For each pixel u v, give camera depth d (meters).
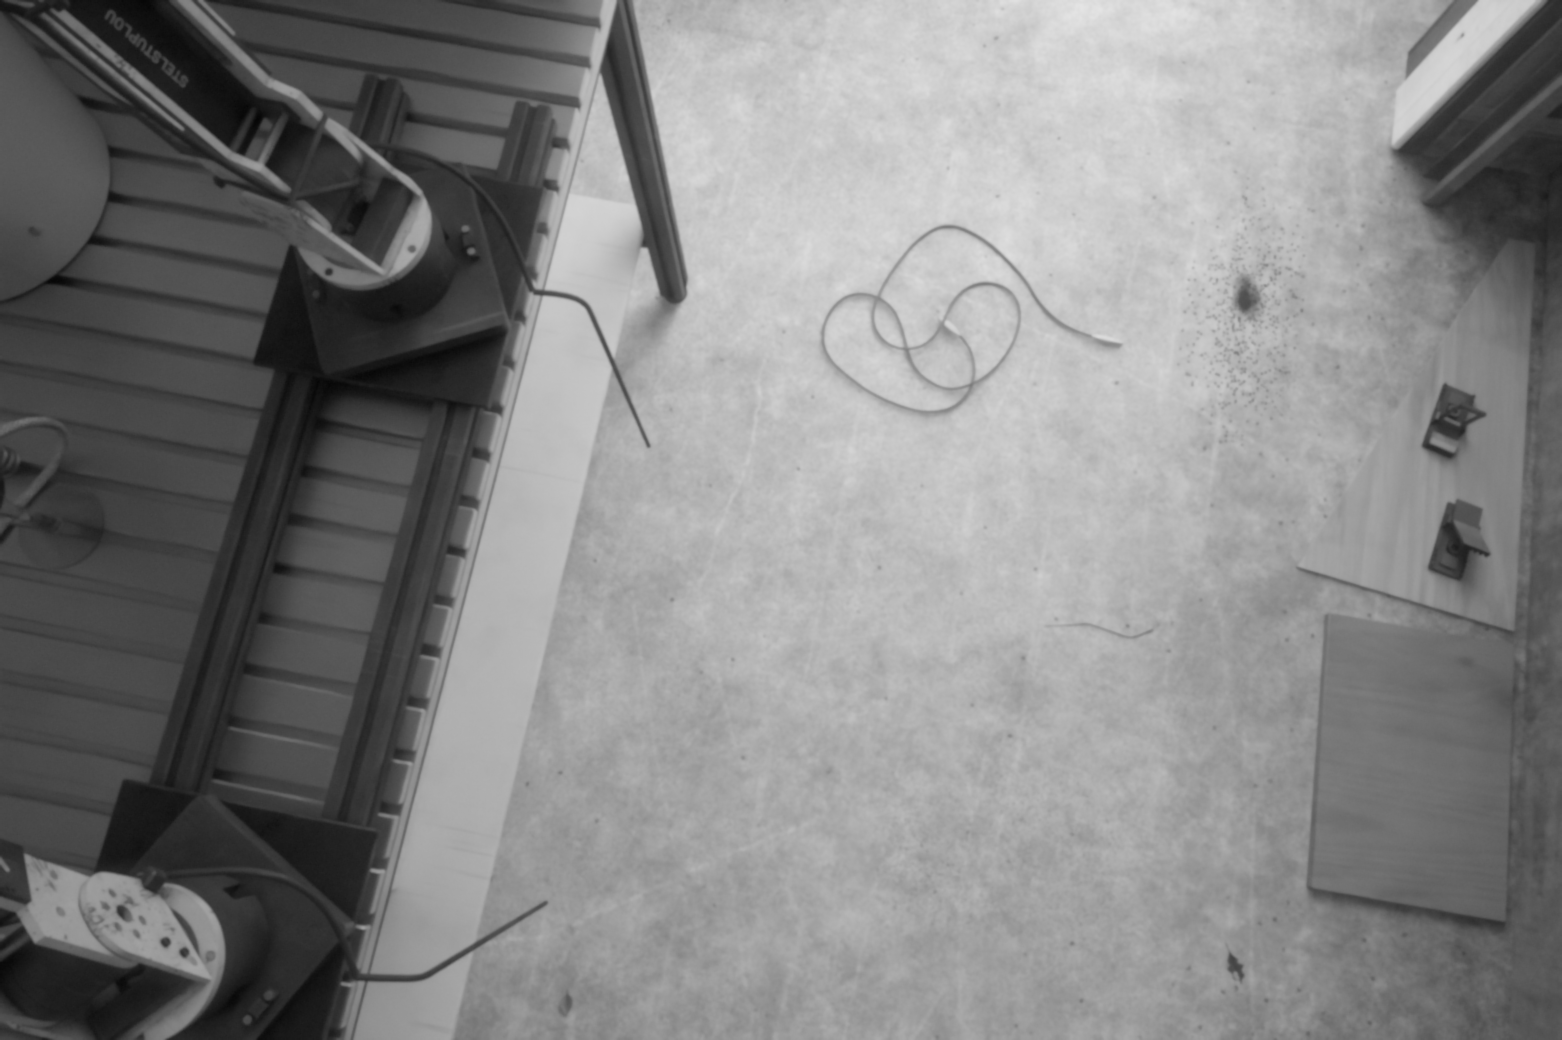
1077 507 1.653
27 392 0.875
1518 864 1.539
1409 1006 1.508
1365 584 1.625
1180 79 1.805
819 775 1.569
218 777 0.825
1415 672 1.589
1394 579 1.627
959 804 1.561
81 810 0.809
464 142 0.923
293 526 0.854
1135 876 1.542
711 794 1.562
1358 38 1.823
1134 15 1.830
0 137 0.777
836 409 1.683
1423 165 1.775
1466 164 1.646
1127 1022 1.502
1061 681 1.598
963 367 1.699
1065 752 1.577
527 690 1.363
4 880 0.564
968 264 1.735
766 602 1.620
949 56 1.812
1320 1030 1.501
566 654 1.603
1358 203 1.760
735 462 1.665
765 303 1.719
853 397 1.688
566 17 0.956
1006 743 1.579
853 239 1.743
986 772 1.571
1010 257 1.738
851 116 1.788
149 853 0.752
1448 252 1.743
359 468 0.863
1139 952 1.521
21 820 0.806
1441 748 1.566
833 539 1.641
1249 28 1.826
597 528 1.642
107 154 0.913
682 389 1.689
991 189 1.762
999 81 1.803
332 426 0.883
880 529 1.644
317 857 0.767
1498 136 1.572
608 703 1.588
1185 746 1.580
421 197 0.777
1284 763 1.576
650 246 1.531
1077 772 1.571
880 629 1.613
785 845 1.548
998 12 1.830
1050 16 1.829
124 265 0.898
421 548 0.819
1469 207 1.760
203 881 0.719
